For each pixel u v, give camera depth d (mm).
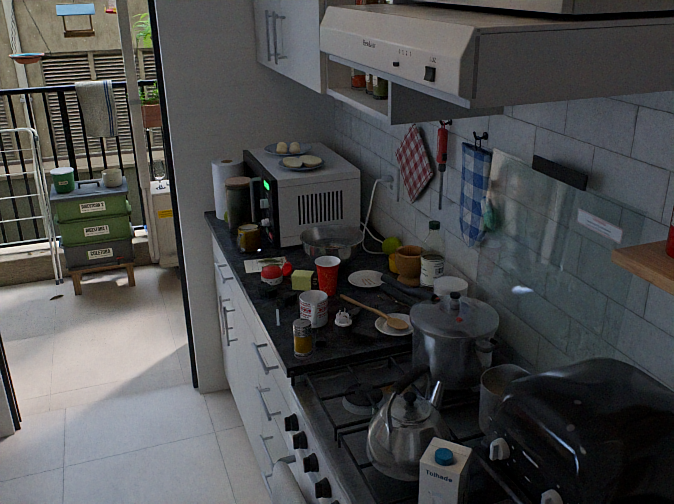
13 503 2504
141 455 2741
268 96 2719
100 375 3285
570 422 1005
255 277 2203
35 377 3278
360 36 1205
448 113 1604
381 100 1756
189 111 2633
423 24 1009
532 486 1052
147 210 4041
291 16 2114
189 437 2841
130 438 2841
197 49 2558
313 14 1909
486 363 1613
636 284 1310
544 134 1513
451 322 1576
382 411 1370
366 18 1204
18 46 7222
